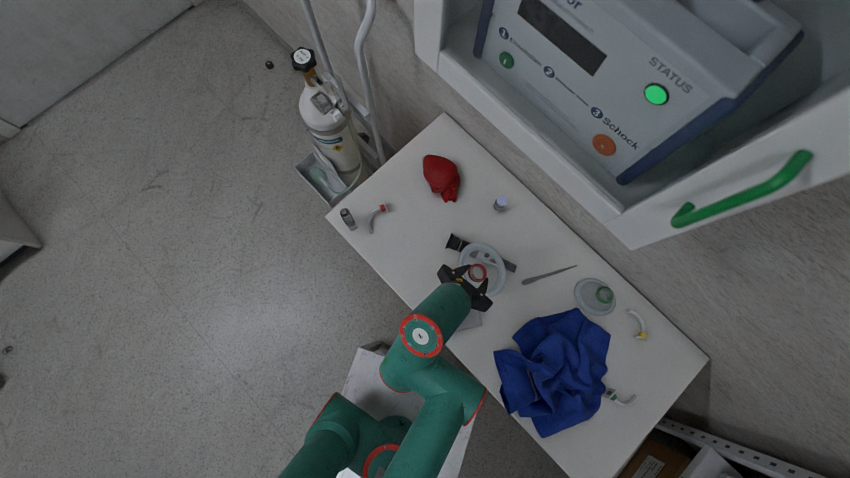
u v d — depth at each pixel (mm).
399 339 711
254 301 1773
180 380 1693
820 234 548
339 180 1538
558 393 967
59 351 1714
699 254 767
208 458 1626
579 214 1004
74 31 1812
